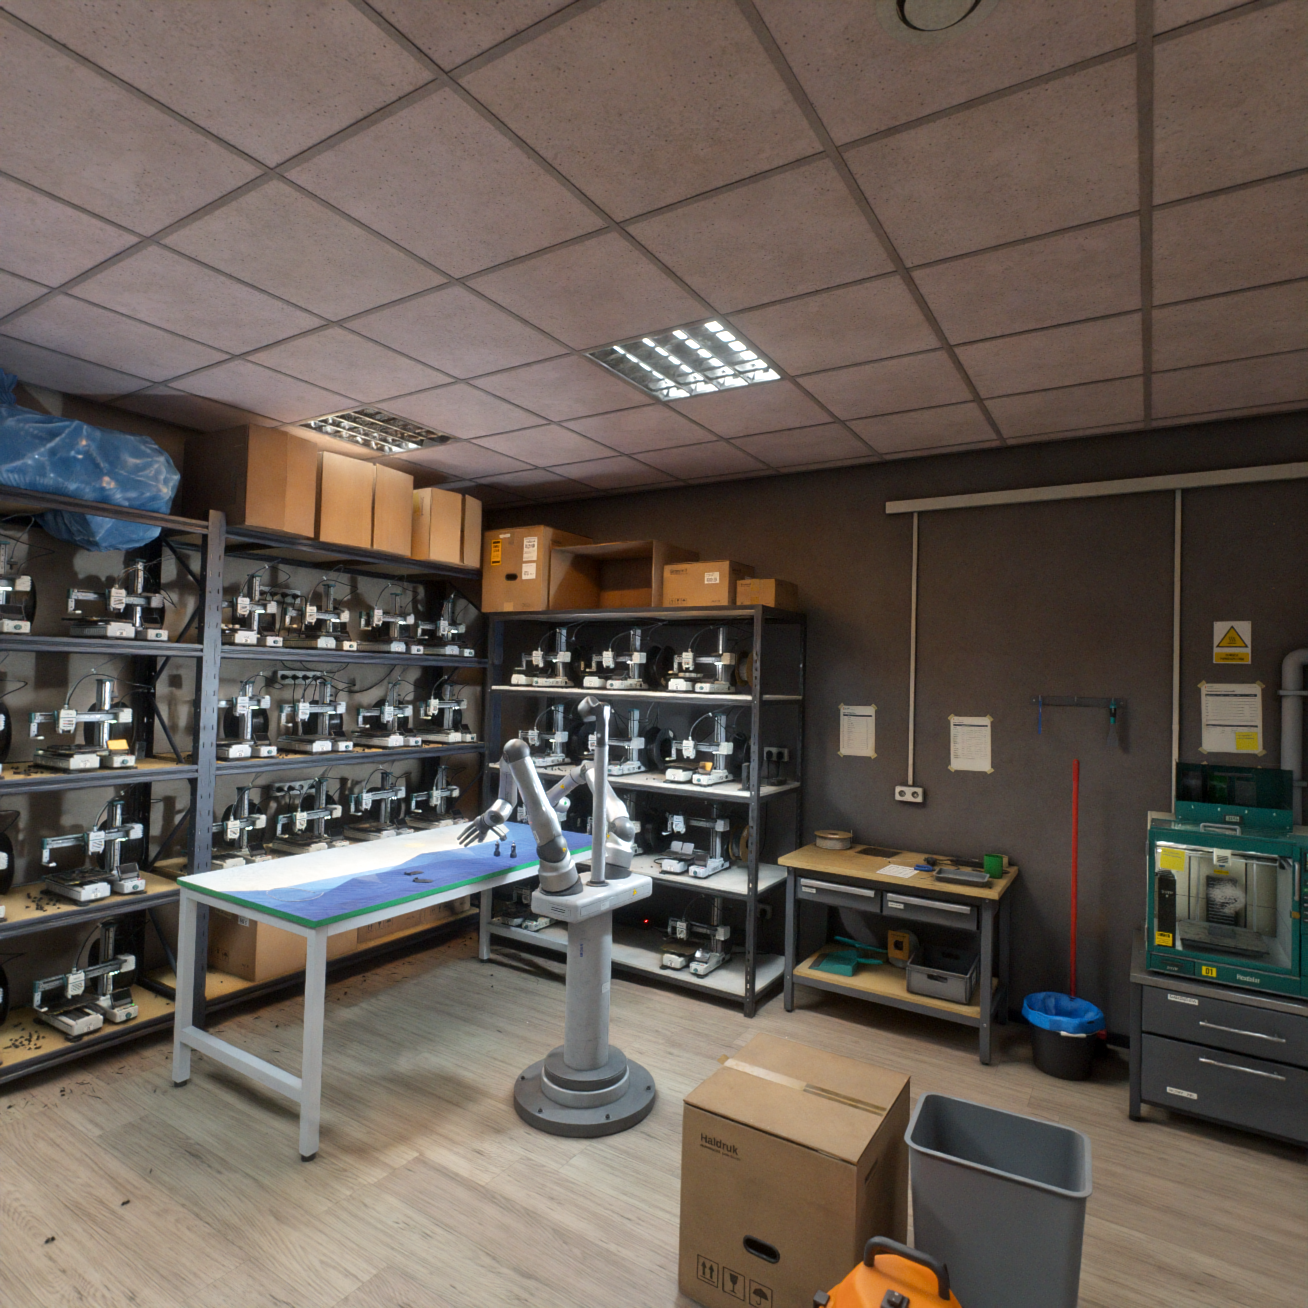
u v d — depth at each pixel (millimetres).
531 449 4209
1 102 1701
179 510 3969
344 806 4801
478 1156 2624
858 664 4281
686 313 2593
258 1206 2351
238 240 2225
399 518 4216
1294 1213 2453
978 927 3444
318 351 2989
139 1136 2681
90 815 3649
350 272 2387
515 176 1904
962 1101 2077
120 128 1773
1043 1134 1983
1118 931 3589
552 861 2839
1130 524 3624
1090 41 1458
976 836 3928
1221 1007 2817
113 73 1608
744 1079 2196
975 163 1808
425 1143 2688
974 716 3954
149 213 2104
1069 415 3452
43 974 3500
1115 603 3644
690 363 3012
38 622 3470
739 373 3094
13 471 2812
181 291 2539
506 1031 3547
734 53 1512
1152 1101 2933
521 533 4647
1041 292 2389
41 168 1925
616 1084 2917
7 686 3379
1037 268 2253
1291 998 2768
